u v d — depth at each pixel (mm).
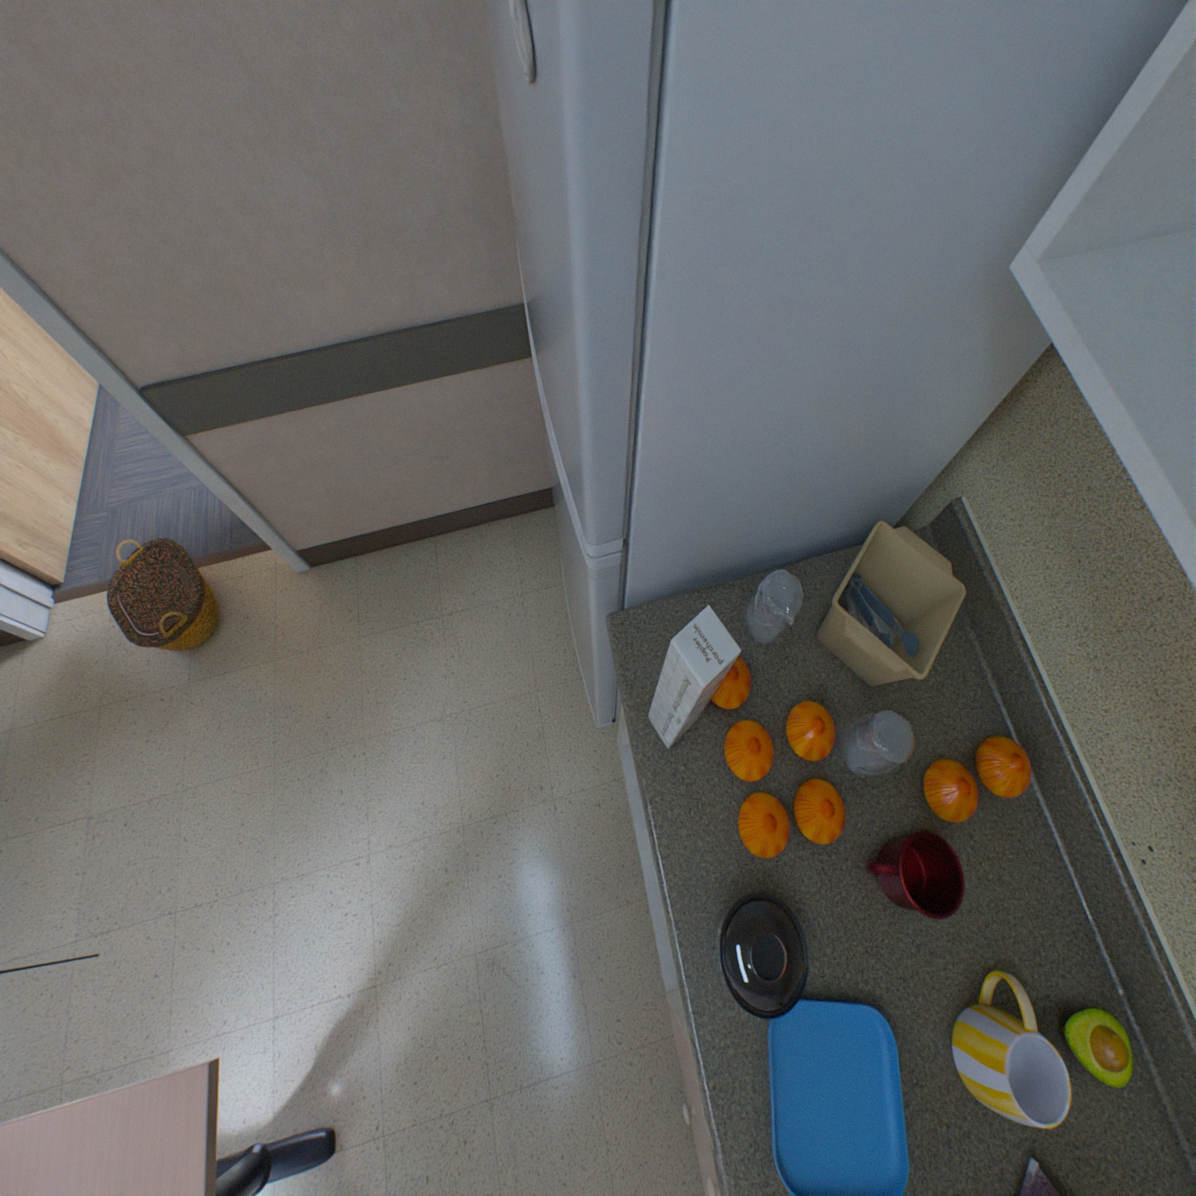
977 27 323
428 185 1020
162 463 2051
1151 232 389
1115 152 323
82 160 852
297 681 1783
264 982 1504
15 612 1732
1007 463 776
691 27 287
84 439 2052
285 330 1179
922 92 347
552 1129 1404
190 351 1159
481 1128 1403
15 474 1758
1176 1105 662
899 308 506
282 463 1492
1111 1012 704
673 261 402
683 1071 1256
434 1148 1388
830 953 725
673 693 627
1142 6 337
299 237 1034
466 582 1904
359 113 902
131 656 1804
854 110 345
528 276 648
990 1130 663
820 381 565
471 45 868
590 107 305
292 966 1517
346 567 1918
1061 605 730
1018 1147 657
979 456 823
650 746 811
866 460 733
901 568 808
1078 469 674
